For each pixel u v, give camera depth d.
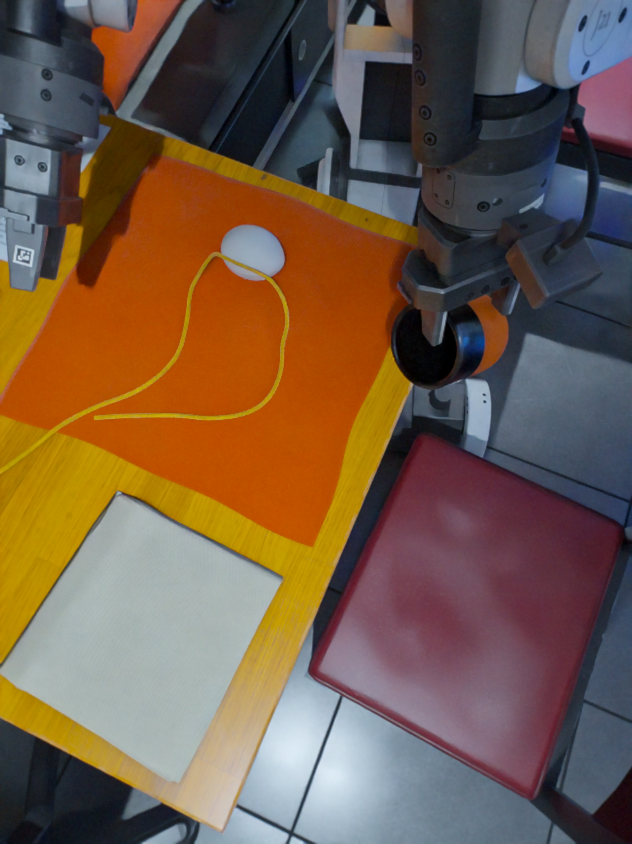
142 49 1.216
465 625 0.886
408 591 0.904
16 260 0.531
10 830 1.197
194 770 0.570
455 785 1.225
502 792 1.222
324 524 0.648
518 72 0.319
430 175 0.401
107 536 0.634
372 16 1.936
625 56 0.344
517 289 0.515
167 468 0.666
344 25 0.671
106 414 0.687
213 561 0.630
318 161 1.676
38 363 0.708
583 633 0.886
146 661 0.598
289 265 0.755
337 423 0.685
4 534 0.642
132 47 1.191
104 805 1.211
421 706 0.847
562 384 1.518
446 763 1.238
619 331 1.568
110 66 1.165
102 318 0.728
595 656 0.911
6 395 0.694
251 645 0.607
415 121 0.344
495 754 0.830
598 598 0.905
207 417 0.682
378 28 0.740
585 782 1.229
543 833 1.200
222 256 0.703
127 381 0.701
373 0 0.652
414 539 0.927
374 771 1.232
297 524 0.646
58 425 0.677
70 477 0.663
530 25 0.299
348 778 1.228
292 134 1.778
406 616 0.889
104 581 0.619
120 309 0.732
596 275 0.375
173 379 0.702
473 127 0.350
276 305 0.736
